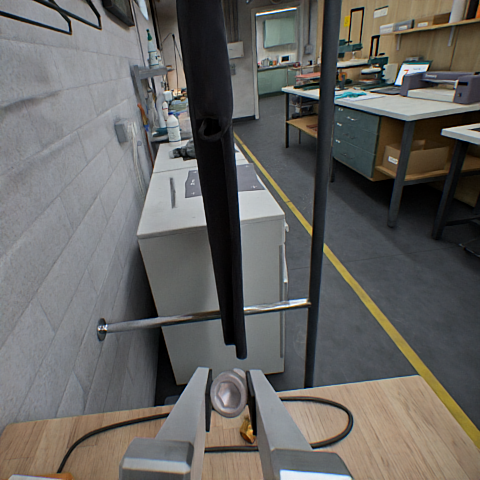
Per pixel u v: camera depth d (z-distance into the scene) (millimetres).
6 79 531
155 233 936
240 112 6308
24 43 615
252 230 942
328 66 503
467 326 1348
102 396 737
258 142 4684
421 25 2216
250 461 331
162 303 1072
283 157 3855
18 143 539
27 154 564
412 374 1197
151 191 1254
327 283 1723
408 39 2562
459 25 2085
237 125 6082
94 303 773
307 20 5586
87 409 651
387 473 304
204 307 1087
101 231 906
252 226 935
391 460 313
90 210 842
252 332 1154
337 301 1593
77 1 1002
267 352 1211
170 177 1378
